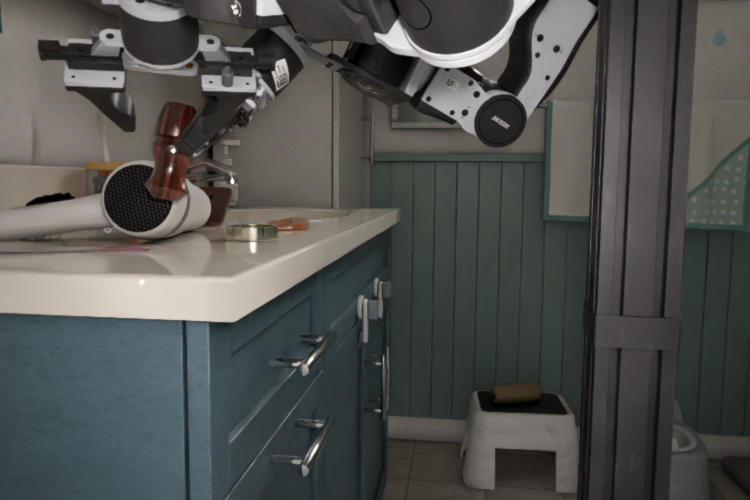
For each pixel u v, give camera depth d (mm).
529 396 1947
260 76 577
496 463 2039
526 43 641
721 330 2040
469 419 2003
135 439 477
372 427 1443
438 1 283
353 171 1944
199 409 470
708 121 1895
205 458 473
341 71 639
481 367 2157
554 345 2117
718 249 2017
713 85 1976
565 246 2080
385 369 1234
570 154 1956
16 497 496
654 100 464
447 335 2162
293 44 594
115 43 468
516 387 1951
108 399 477
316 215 1541
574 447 1862
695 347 2056
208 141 633
